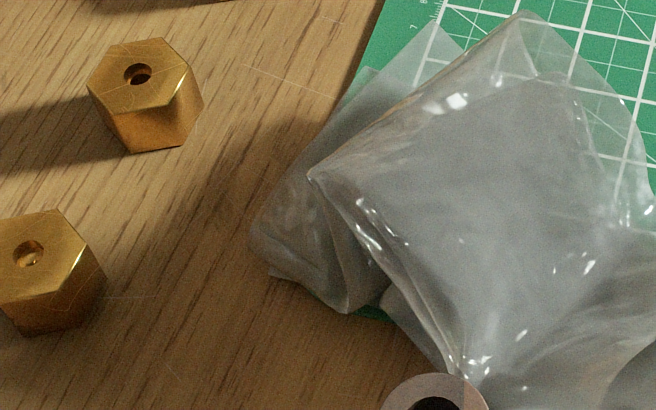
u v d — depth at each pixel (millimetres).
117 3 444
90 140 411
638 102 417
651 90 420
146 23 439
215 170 404
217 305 377
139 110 390
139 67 402
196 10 442
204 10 442
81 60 429
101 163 405
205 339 370
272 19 440
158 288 380
